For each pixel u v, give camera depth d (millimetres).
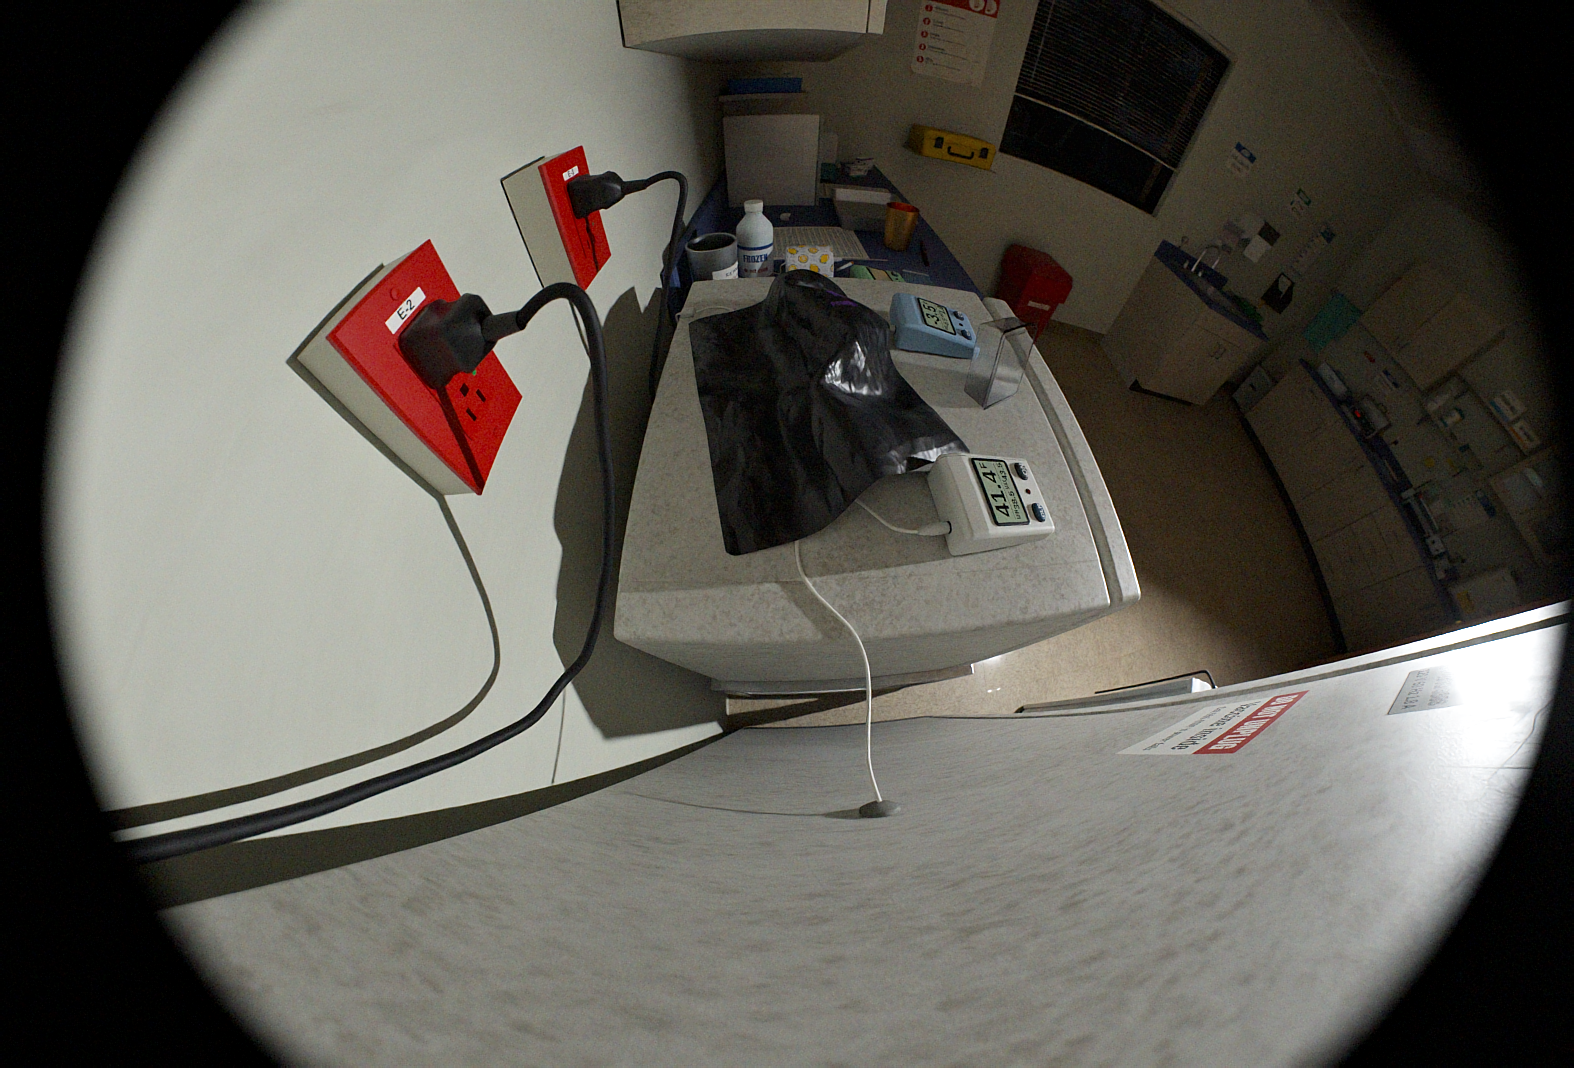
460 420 133
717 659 354
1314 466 1291
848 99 1018
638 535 304
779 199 886
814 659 363
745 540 301
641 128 314
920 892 86
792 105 1047
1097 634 1231
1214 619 1226
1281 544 1446
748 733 832
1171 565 1371
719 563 296
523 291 206
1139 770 133
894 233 707
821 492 305
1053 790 157
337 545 83
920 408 361
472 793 134
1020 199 1378
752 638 271
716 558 298
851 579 294
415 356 93
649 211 417
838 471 287
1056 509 328
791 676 576
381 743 86
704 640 269
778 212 869
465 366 108
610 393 393
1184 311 1341
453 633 156
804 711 1128
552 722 244
